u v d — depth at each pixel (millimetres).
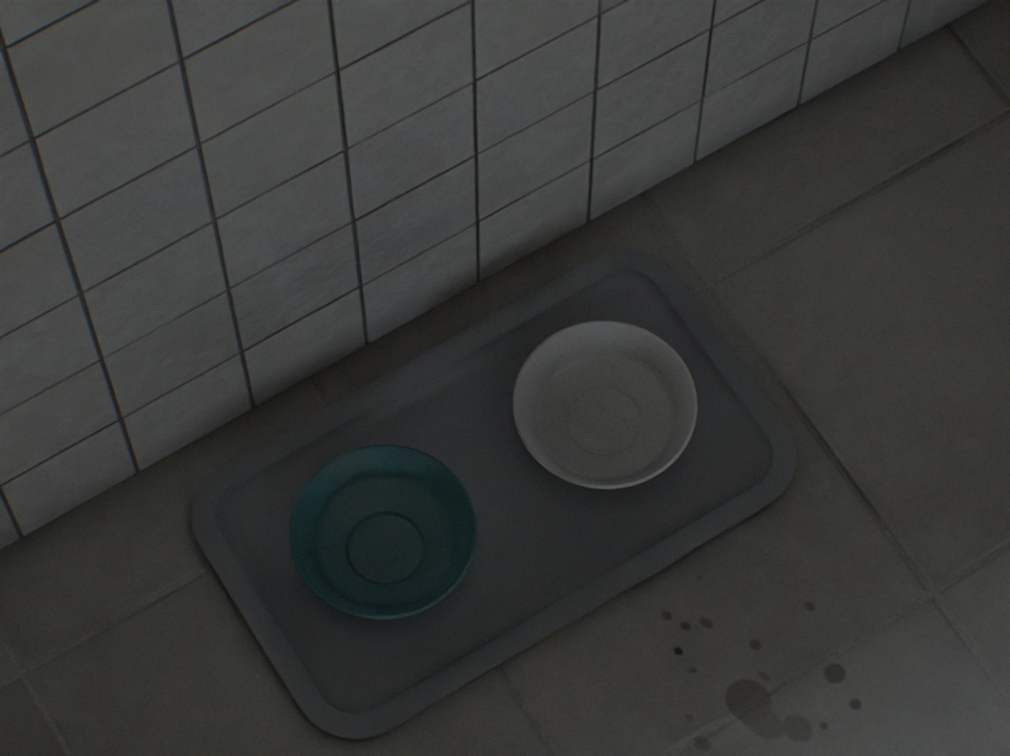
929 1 2097
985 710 1911
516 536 1965
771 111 2101
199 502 1969
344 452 1994
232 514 1972
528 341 2032
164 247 1735
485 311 2047
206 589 1953
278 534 1966
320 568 1934
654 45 1889
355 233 1874
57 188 1596
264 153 1705
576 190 2017
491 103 1823
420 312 2039
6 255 1626
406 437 1999
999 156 2104
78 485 1949
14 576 1957
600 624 1940
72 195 1613
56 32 1461
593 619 1942
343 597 1922
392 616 1894
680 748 1901
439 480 1949
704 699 1916
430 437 1999
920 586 1952
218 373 1928
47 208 1609
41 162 1564
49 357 1764
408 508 1963
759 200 2088
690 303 2036
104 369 1829
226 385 1952
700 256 2067
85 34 1479
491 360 2025
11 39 1442
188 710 1913
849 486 1985
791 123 2117
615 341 1999
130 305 1769
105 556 1964
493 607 1942
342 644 1930
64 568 1960
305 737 1905
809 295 2052
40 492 1923
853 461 1994
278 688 1920
